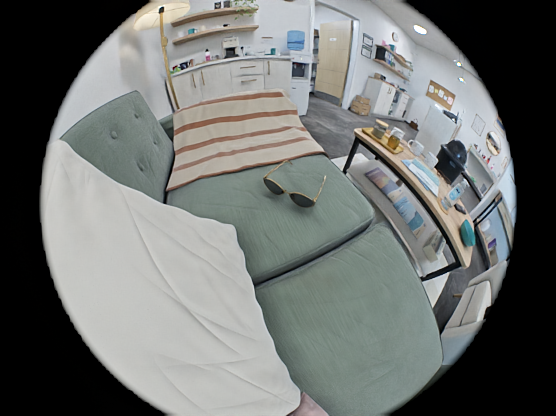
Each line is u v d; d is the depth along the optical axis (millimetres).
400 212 673
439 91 1120
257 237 285
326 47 1689
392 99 1944
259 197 346
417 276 213
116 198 75
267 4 487
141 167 259
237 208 325
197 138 492
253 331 115
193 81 854
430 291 442
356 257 256
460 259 208
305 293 219
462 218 303
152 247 85
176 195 355
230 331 93
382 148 576
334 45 1506
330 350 146
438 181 440
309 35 1015
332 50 1638
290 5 529
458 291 321
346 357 131
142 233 84
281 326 182
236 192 355
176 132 463
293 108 596
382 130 609
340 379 99
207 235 169
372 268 237
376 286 211
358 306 192
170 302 69
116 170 162
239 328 103
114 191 77
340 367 118
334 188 364
